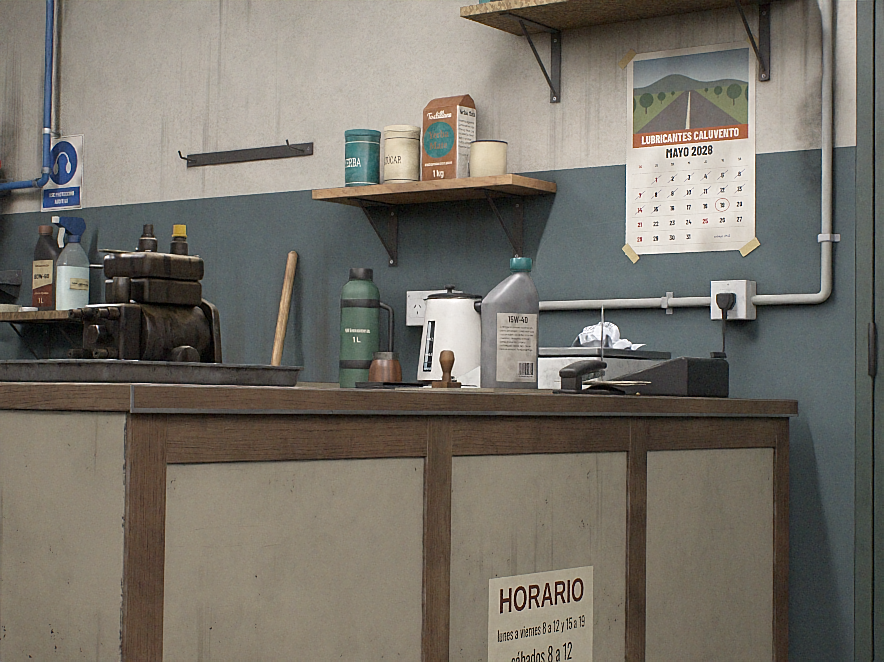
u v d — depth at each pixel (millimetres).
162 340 2275
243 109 4359
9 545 2070
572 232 3774
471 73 3951
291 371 2372
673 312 3620
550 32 3816
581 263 3757
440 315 3715
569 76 3796
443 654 2447
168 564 2017
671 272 3627
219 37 4418
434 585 2432
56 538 2022
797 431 3445
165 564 2013
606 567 2831
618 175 3712
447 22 3997
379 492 2344
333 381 4148
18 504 2064
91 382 2130
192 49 4472
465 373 3489
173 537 2024
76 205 4701
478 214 3922
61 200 4737
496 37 3914
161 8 4545
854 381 3380
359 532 2307
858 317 3381
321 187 4197
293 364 4225
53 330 4735
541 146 3831
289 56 4276
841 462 3389
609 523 2841
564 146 3795
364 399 2288
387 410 2328
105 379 2122
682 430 3040
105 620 1969
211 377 2257
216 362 2339
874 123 3388
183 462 2033
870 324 3355
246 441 2121
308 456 2215
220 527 2089
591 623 2789
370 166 3975
